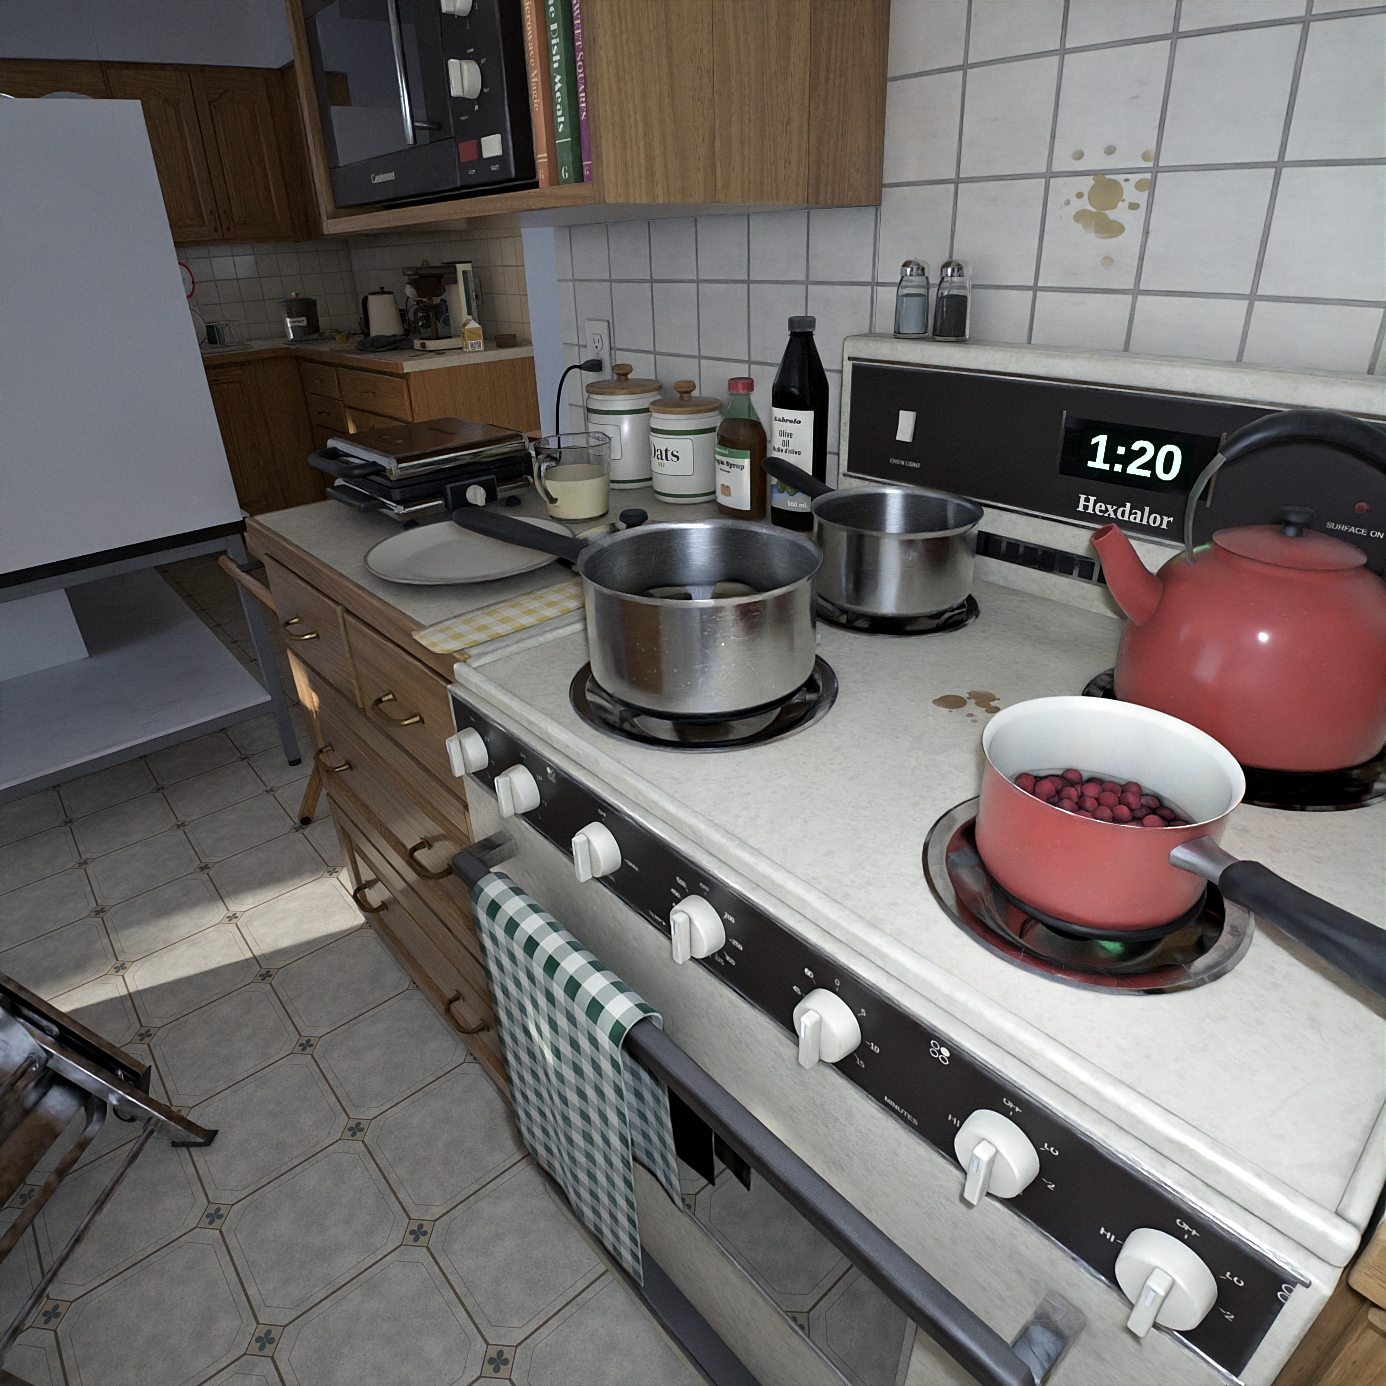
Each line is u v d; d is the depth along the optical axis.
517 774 0.742
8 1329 1.009
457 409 3.405
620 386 1.332
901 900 0.528
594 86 0.745
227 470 2.019
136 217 1.734
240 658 3.056
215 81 3.728
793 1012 0.525
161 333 1.836
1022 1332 0.434
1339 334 0.729
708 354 1.328
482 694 0.801
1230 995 0.450
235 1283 1.164
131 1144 1.359
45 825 2.166
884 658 0.831
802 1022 0.498
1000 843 0.501
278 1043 1.543
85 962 1.729
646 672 0.690
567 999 0.665
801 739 0.702
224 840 2.095
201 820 2.173
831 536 0.876
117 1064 1.359
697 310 1.315
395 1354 1.084
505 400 3.530
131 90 3.539
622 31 0.739
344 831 1.547
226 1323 1.116
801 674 0.728
